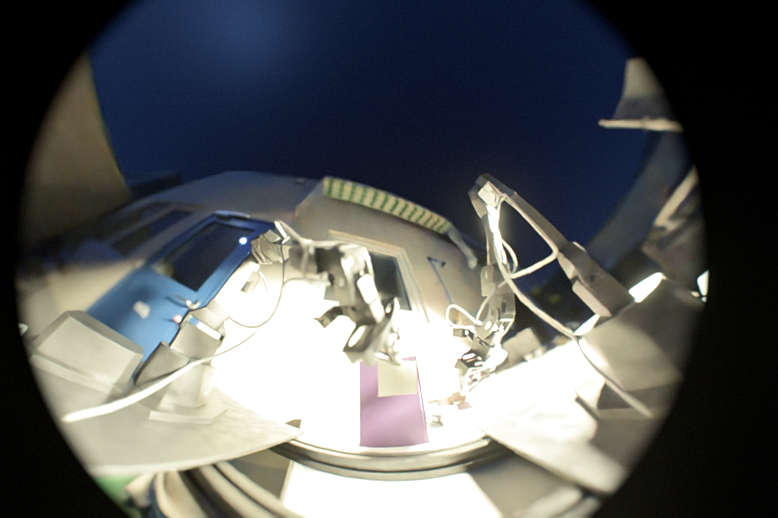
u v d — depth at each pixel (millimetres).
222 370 296
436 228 2667
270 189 2010
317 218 1562
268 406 280
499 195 218
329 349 573
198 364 95
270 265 842
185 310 362
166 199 868
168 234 573
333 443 132
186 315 123
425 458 57
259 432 83
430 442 107
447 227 2611
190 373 76
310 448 84
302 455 74
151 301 252
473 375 153
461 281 1456
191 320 353
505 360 641
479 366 149
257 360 405
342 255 174
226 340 396
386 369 195
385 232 1799
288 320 616
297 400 342
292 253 203
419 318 906
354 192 2221
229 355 357
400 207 2383
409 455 69
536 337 445
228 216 1041
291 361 466
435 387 490
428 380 524
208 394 90
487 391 261
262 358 422
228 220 1037
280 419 258
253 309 577
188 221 792
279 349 487
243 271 288
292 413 293
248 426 86
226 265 688
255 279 716
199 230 791
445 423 154
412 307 1000
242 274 283
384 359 186
